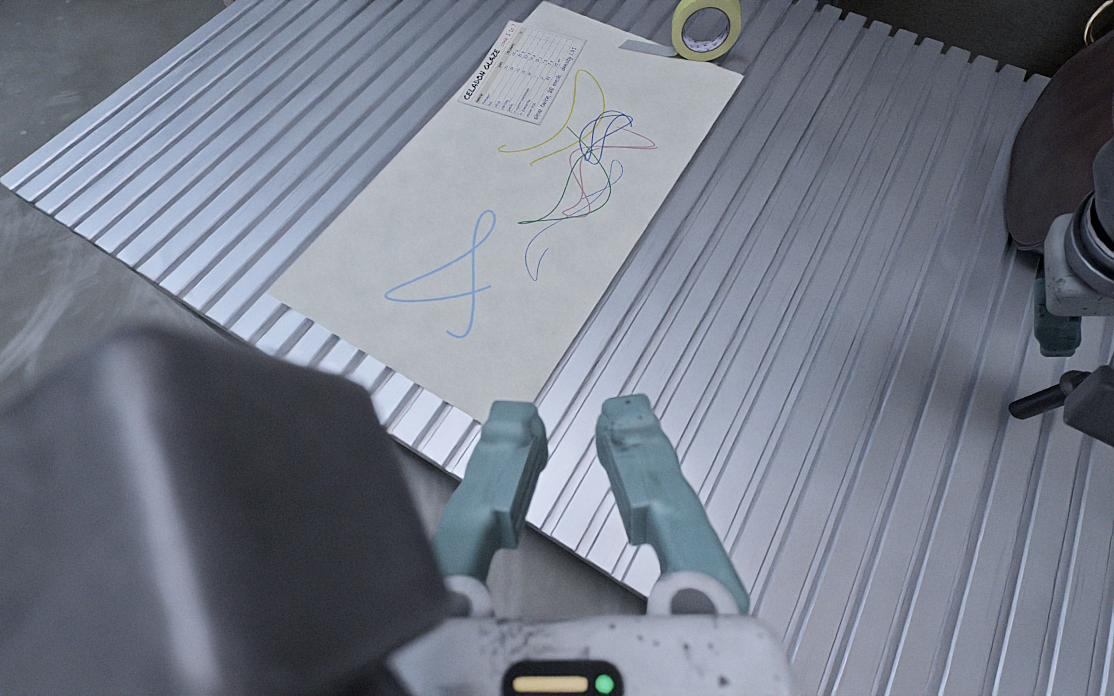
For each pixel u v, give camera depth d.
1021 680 0.358
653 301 0.484
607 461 0.154
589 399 0.445
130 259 0.510
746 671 0.080
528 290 0.490
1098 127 0.432
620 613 1.005
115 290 1.317
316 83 0.609
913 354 0.459
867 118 0.577
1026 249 0.473
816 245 0.508
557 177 0.546
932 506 0.416
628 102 0.591
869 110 0.582
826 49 0.642
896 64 0.612
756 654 0.082
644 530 0.135
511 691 0.080
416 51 0.630
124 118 0.589
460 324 0.476
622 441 0.149
